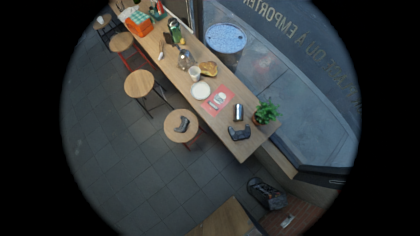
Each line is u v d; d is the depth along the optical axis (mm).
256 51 2293
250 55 2263
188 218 1569
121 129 1848
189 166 1749
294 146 1860
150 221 1536
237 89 1027
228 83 1038
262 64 2221
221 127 942
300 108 2026
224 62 1539
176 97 2008
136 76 1357
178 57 1007
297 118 1978
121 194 1609
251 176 1736
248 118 966
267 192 1280
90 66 2128
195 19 973
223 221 1171
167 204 1607
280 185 1710
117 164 1714
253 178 1704
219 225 1151
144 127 1869
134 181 1666
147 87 1324
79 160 1690
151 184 1667
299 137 1898
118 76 2080
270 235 1214
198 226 1416
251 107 990
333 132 1935
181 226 1538
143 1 1300
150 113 1927
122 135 1826
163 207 1595
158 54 1094
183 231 1520
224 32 1477
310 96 2092
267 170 1762
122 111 1921
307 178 1041
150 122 1892
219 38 1449
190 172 1728
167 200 1621
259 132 941
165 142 1826
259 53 2283
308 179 1020
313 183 934
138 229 1493
